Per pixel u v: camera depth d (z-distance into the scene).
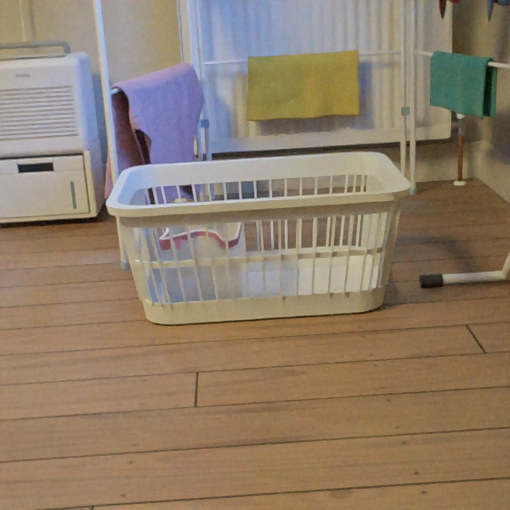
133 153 2.221
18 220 2.589
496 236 2.276
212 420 1.428
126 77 2.752
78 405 1.505
